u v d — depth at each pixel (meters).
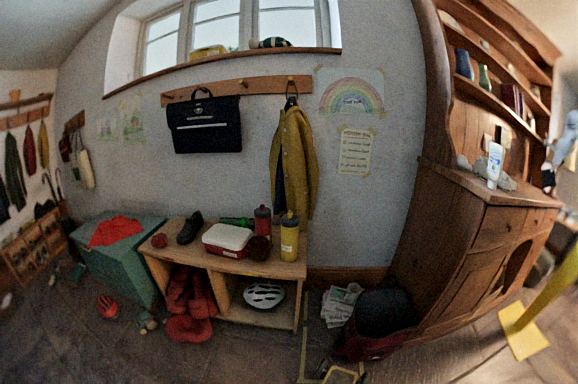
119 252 0.713
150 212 1.126
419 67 0.598
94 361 0.363
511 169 0.573
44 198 1.009
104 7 0.426
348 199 0.898
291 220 0.650
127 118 0.890
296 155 0.752
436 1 0.301
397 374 0.505
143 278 0.831
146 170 1.006
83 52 0.682
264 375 0.616
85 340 0.456
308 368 0.644
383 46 0.600
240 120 0.781
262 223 0.715
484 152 0.622
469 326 0.541
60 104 0.904
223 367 0.640
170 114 0.765
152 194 1.066
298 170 0.776
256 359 0.696
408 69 0.617
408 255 0.793
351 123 0.765
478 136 0.605
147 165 0.992
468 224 0.407
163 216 1.117
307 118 0.742
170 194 1.042
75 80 0.797
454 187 0.495
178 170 0.973
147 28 0.917
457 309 0.513
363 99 0.713
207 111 0.743
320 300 1.032
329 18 0.808
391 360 0.595
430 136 0.647
